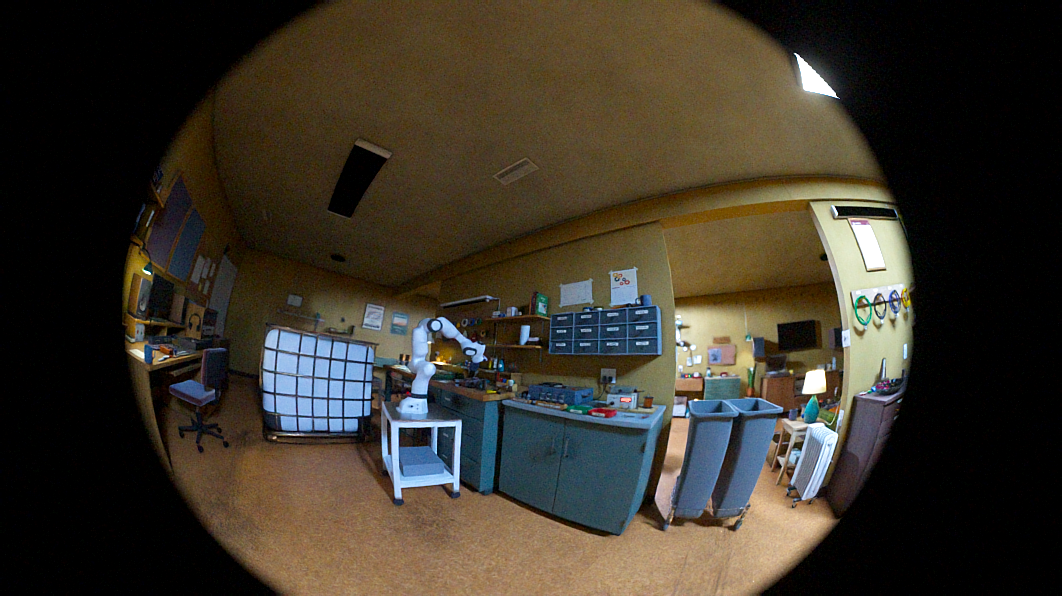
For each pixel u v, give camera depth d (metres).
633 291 1.657
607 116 0.965
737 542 0.339
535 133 1.182
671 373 1.341
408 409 1.369
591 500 0.941
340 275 4.067
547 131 1.157
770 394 2.273
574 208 1.975
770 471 0.879
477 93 0.873
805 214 1.012
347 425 1.775
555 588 0.416
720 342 3.453
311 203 1.748
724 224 1.709
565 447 1.114
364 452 1.640
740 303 3.320
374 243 2.812
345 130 0.980
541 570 0.560
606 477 0.948
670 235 2.150
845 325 0.502
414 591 0.302
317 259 3.314
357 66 0.498
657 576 0.358
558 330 1.837
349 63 0.451
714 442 0.819
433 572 0.469
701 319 3.823
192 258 0.759
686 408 3.581
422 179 1.644
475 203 1.999
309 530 0.424
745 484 0.595
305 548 0.277
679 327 4.097
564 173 1.541
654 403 1.358
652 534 0.733
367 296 4.513
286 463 0.917
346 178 1.433
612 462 0.961
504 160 1.450
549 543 0.795
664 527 0.740
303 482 0.817
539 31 0.443
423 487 1.311
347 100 0.731
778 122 0.429
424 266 3.648
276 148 0.868
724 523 0.572
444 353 3.066
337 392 1.771
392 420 1.138
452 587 0.387
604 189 1.659
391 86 0.727
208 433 0.506
